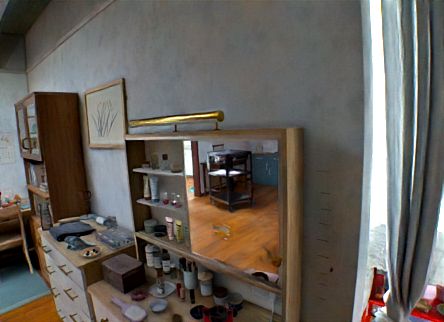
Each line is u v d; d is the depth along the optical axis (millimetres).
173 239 1358
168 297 1190
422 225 769
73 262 1323
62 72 2263
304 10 824
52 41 2370
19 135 2367
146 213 1518
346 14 743
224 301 1124
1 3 1698
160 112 1381
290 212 836
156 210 1501
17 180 3100
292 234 860
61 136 1989
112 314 1097
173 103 1305
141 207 1489
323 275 907
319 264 913
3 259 2970
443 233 1172
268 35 923
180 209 1259
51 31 2366
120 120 1641
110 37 1631
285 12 867
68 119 2025
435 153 719
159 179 1439
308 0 810
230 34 1029
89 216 2071
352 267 835
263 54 948
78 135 2096
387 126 823
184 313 1075
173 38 1245
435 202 734
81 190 2135
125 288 1220
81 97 2033
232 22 1014
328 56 799
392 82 802
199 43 1141
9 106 2988
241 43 1002
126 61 1537
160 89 1357
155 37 1333
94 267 1362
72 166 2069
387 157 838
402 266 839
